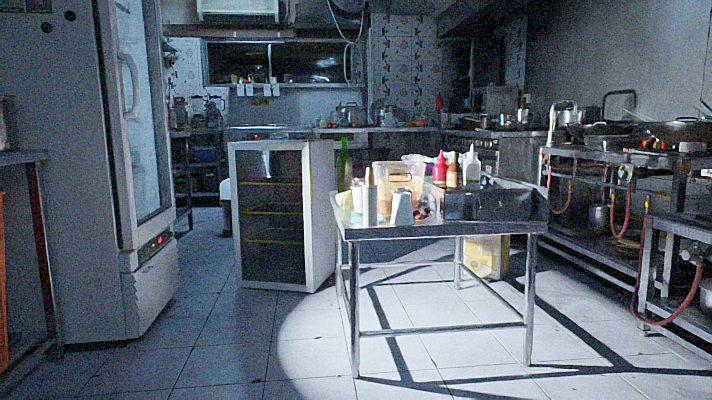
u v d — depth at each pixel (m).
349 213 1.929
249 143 2.595
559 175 3.065
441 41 5.317
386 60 5.464
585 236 3.059
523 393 1.678
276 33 5.935
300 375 1.814
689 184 2.770
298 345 2.058
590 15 3.646
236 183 2.659
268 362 1.916
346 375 1.812
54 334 1.898
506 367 1.854
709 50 2.608
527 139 3.326
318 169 2.676
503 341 2.072
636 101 3.176
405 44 5.459
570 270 3.038
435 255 3.414
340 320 2.312
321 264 2.778
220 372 1.845
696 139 2.214
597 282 2.806
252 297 2.636
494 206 1.794
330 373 1.825
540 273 2.985
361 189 1.879
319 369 1.856
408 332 1.777
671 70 2.874
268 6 5.668
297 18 5.351
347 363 1.899
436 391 1.695
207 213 5.155
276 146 2.558
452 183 1.914
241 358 1.952
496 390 1.698
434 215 1.864
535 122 4.022
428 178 2.217
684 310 1.965
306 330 2.206
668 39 2.891
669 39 2.883
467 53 5.516
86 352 2.030
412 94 5.564
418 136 4.958
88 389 1.746
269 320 2.324
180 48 5.857
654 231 2.017
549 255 3.376
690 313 1.934
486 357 1.934
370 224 1.674
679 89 2.818
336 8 5.399
